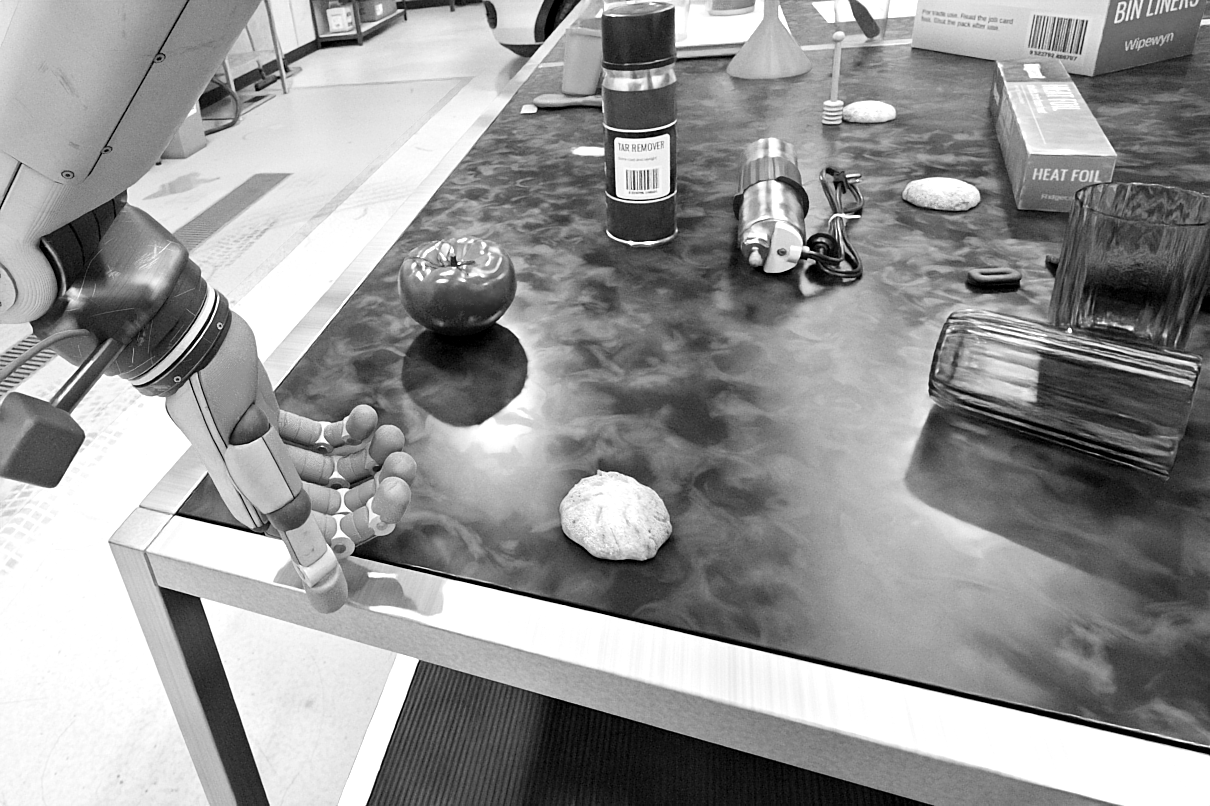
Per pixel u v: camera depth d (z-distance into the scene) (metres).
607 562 0.389
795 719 0.306
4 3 0.229
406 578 0.399
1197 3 0.912
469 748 0.791
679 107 1.064
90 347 0.318
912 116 0.893
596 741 0.777
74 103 0.234
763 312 0.572
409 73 5.380
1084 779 0.272
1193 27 0.924
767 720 0.311
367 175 3.488
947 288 0.563
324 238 2.892
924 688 0.312
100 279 0.315
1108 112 0.815
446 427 0.506
